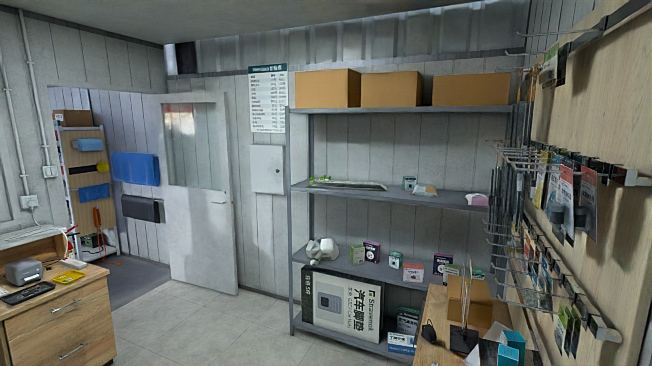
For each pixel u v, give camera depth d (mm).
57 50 2335
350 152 2479
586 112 817
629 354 546
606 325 625
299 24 2415
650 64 553
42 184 2314
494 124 2026
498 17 1984
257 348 2408
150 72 3020
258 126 2801
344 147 2493
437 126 2173
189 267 3298
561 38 1102
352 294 2308
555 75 844
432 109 1800
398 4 1994
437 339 1426
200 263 3223
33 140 2246
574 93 919
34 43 2211
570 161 725
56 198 2400
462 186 2173
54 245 2314
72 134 3436
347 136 2471
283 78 2610
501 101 1699
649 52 559
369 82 1978
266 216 2950
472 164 2122
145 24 2442
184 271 3339
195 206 3107
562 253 902
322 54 2519
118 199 3884
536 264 948
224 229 3012
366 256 2360
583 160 694
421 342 1406
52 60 2312
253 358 2308
